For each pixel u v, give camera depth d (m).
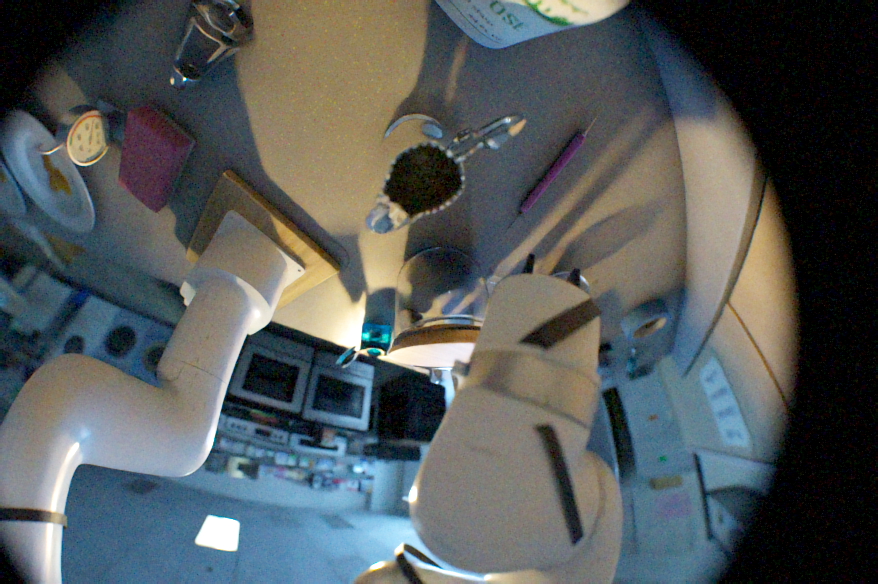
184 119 0.122
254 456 4.832
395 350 0.195
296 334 2.382
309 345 2.581
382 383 3.487
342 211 0.227
